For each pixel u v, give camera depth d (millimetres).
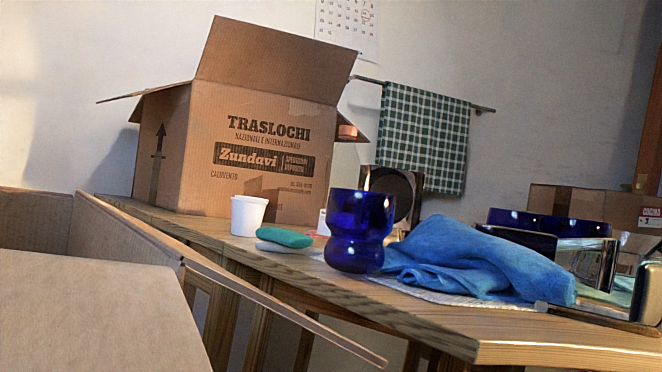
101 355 228
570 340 391
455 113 1696
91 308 259
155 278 290
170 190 1228
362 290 525
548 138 1851
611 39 1873
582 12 1847
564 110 1857
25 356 222
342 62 1168
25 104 1557
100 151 1592
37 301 259
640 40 1891
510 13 1798
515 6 1800
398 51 1725
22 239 744
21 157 1562
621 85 1890
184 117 1198
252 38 1129
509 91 1812
